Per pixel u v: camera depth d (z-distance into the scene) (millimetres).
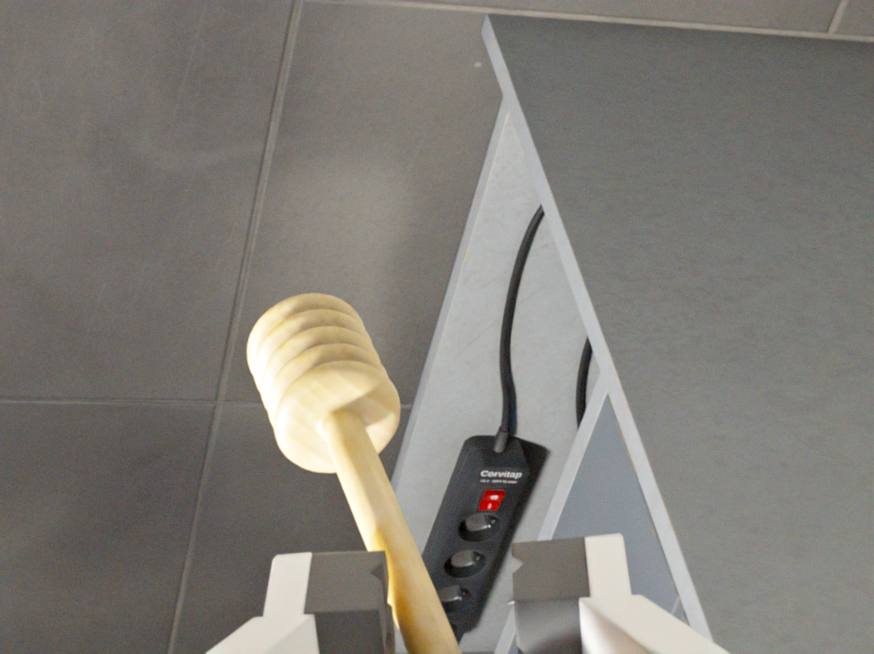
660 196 1388
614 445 1233
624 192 1383
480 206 1532
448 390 1673
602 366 1257
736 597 1110
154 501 1852
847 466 1214
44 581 1905
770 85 1532
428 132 1597
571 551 246
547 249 1577
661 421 1209
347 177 1615
